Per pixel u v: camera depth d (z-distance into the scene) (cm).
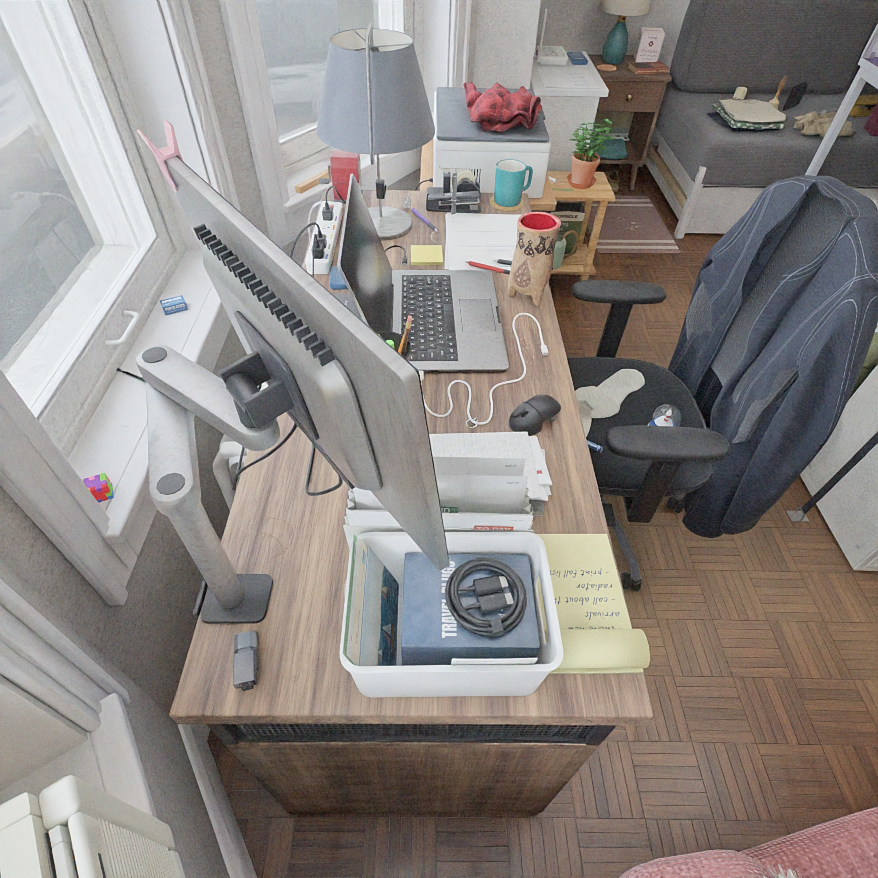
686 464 136.1
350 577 65.1
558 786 103.1
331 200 156.1
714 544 172.5
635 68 292.4
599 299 148.2
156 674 111.1
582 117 233.6
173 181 59.5
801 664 148.8
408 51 116.0
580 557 82.0
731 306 131.3
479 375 109.0
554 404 99.4
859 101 283.2
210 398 61.9
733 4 282.5
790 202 115.7
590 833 123.1
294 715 67.6
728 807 127.1
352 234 103.0
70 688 65.5
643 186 338.5
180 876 57.6
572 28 311.8
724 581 164.2
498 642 65.2
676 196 308.8
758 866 54.1
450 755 87.2
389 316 117.2
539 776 97.4
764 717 139.8
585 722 69.6
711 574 165.6
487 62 214.4
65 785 43.9
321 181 153.5
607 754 133.3
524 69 216.1
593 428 144.0
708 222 293.6
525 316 122.3
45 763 67.7
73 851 43.6
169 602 116.0
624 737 135.8
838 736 137.5
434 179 166.6
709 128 274.4
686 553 170.1
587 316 249.8
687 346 150.7
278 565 80.7
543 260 116.1
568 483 91.8
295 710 67.8
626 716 68.3
